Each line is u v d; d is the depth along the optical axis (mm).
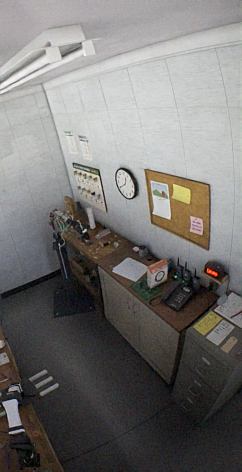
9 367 1592
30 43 706
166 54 1368
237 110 1038
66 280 3116
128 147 2167
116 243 2601
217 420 984
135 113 1921
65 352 2499
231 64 964
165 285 1826
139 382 1798
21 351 2702
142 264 2184
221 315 1184
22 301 3577
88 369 2181
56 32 601
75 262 3535
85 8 476
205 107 1256
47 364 2415
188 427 1099
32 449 840
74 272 3496
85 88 2468
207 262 1471
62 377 2191
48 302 3393
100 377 2035
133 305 1919
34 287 3802
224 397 981
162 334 1617
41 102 3394
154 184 1959
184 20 733
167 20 713
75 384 2058
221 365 918
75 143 3119
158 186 1917
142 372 1889
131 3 477
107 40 982
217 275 1356
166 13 605
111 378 1974
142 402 1578
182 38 1192
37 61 685
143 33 943
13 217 3577
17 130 3392
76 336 2669
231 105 1065
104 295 2553
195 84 1263
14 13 422
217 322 1158
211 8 549
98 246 2727
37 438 1000
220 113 1162
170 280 1850
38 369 2384
